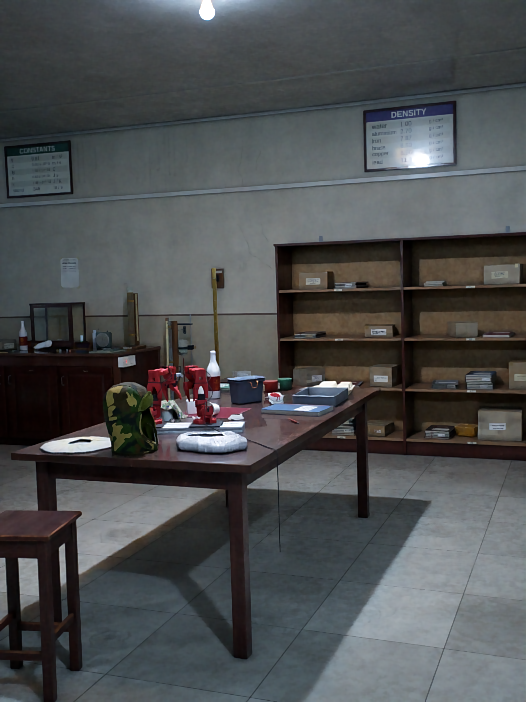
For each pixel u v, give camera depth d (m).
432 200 7.053
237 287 7.755
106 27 4.920
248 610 3.322
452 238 6.661
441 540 4.705
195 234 7.860
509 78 6.539
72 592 3.237
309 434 3.838
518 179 6.797
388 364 7.211
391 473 6.315
